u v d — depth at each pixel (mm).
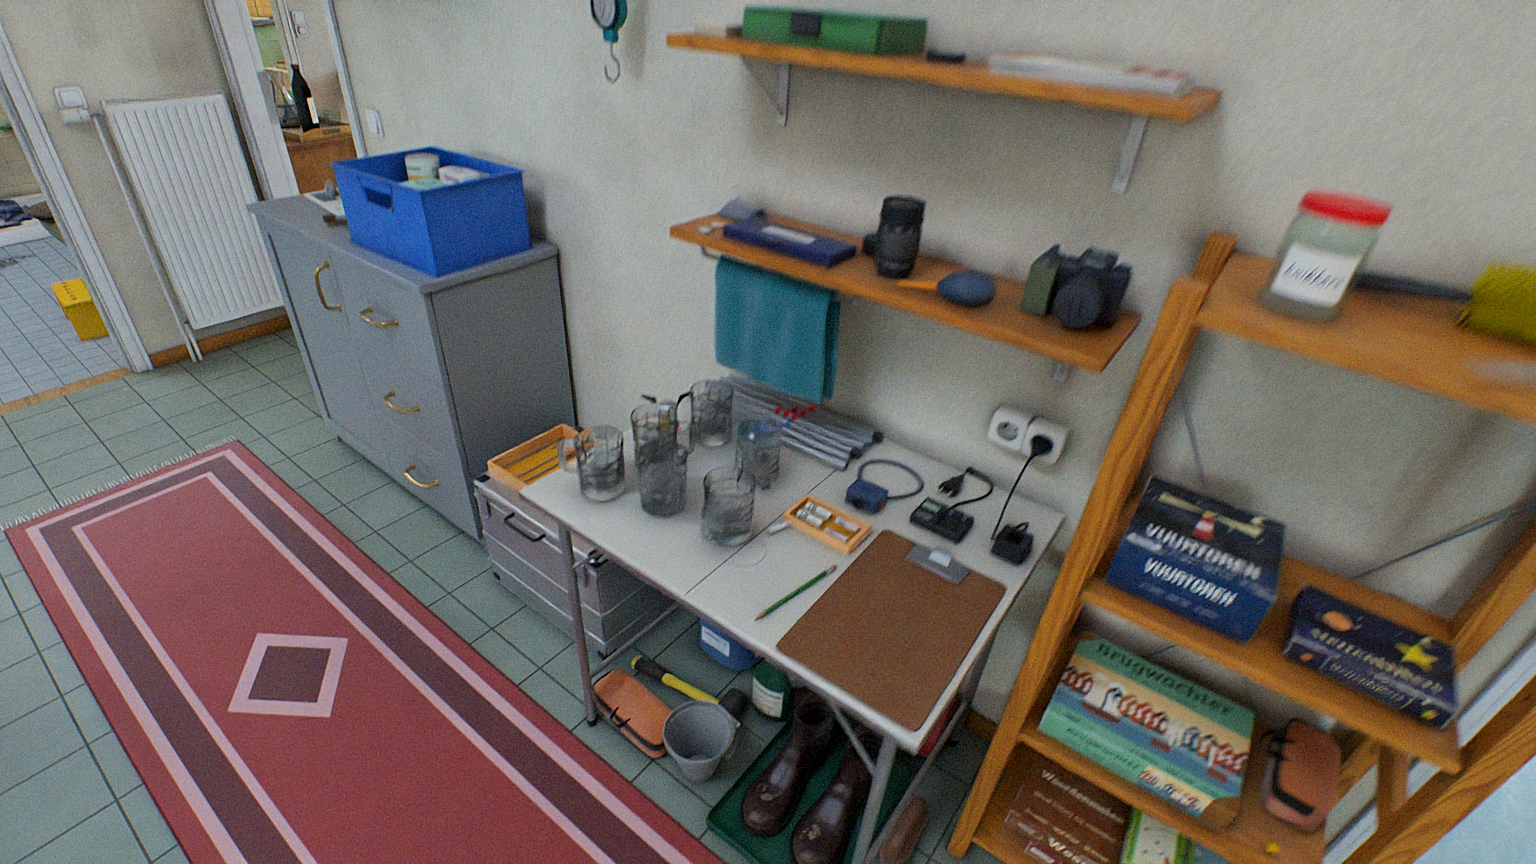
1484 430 881
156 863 1325
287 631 1811
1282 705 1204
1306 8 820
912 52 1038
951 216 1202
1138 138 982
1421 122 800
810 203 1362
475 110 1866
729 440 1428
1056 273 1021
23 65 2263
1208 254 943
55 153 2402
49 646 1722
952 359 1318
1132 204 1027
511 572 1921
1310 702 858
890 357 1400
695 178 1508
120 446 2437
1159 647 1305
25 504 2154
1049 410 1243
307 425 2613
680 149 1499
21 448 2392
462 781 1509
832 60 985
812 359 1284
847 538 1177
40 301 3388
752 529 1204
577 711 1678
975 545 1202
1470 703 1016
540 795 1495
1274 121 885
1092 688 1195
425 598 1944
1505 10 720
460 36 1777
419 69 1941
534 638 1852
